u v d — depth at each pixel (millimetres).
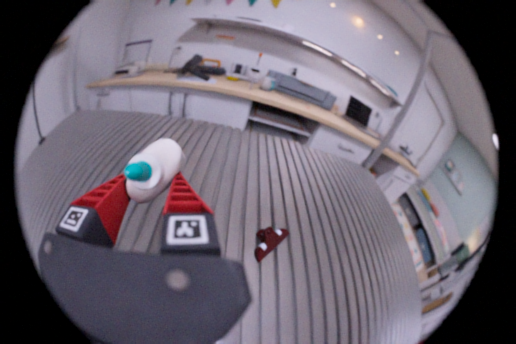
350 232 334
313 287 210
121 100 662
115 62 865
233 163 409
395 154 974
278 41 961
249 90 757
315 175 479
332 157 635
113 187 68
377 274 238
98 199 53
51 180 125
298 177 457
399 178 1101
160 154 92
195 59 666
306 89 955
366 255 283
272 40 957
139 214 223
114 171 262
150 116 485
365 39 772
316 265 247
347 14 619
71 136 256
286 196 372
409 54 663
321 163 559
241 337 120
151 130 418
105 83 526
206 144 447
